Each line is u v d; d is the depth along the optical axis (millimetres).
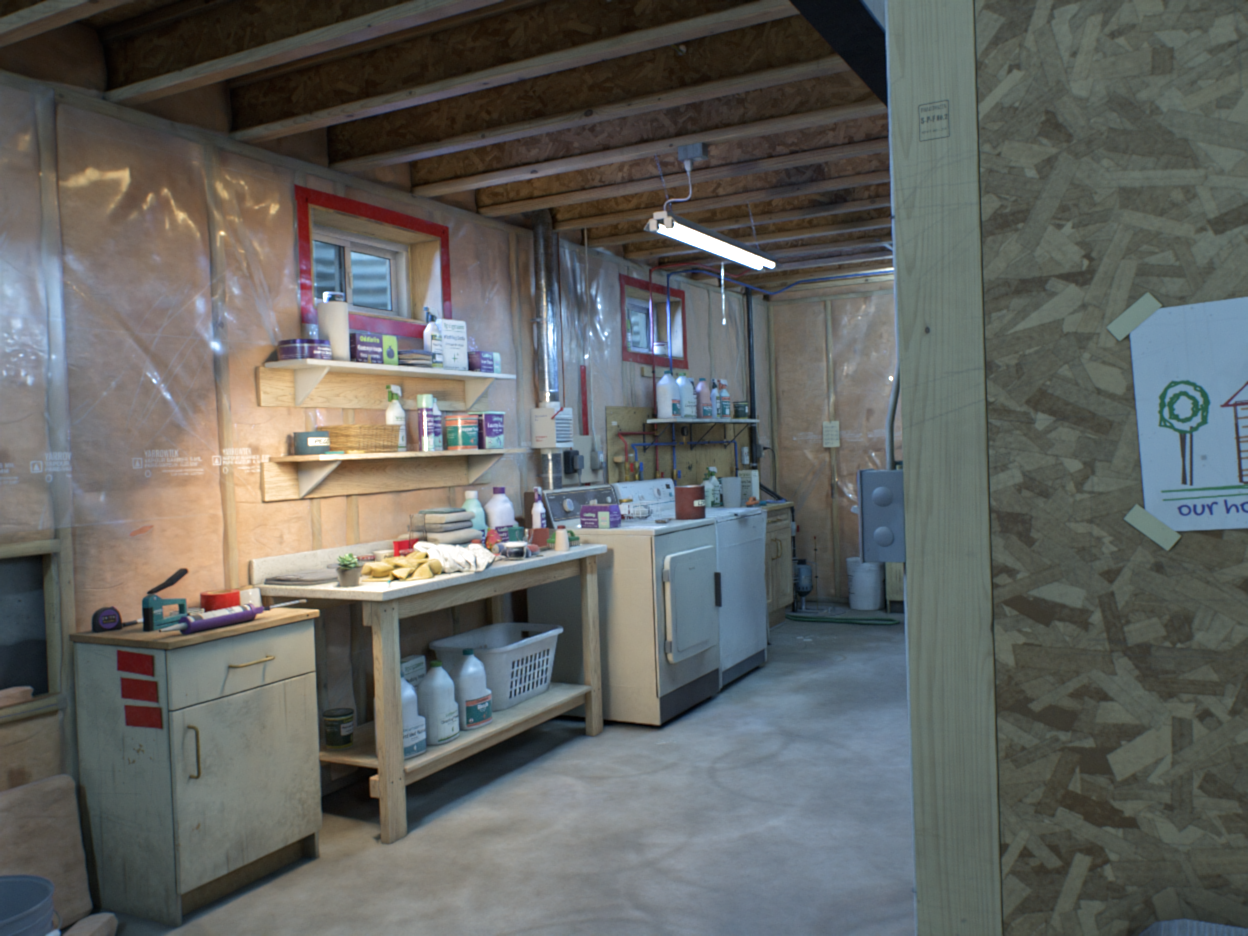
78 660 3043
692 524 5014
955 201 1090
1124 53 1011
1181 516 1000
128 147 3290
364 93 3414
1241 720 984
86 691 3030
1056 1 1038
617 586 4757
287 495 3802
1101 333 1029
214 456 3540
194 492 3479
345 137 4097
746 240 5886
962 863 1109
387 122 3995
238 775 3051
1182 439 998
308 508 3921
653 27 2887
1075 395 1042
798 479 8310
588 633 4625
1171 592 1008
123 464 3237
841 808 3618
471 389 4745
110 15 3149
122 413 3247
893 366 7909
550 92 3649
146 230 3340
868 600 7766
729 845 3322
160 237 3388
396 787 3473
